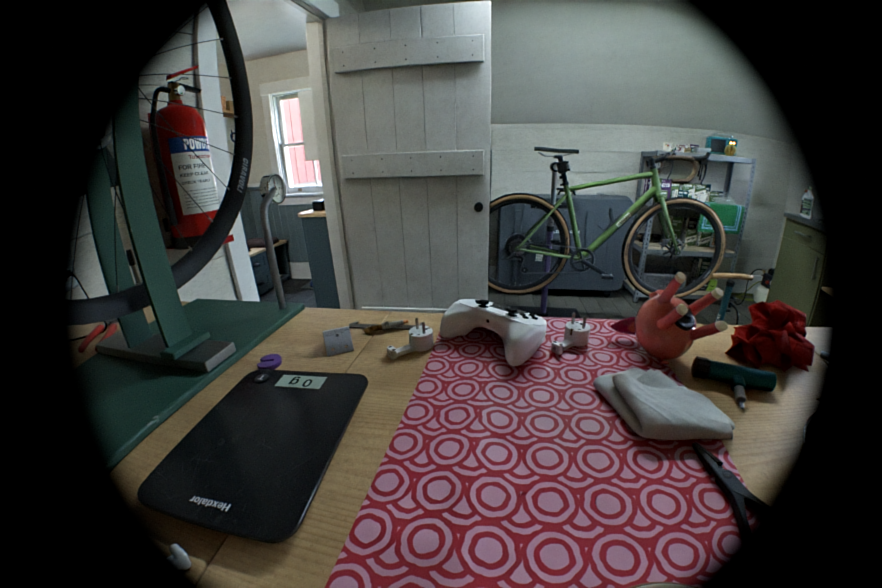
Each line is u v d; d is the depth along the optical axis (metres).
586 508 0.260
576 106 2.647
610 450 0.315
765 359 0.412
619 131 2.769
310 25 1.649
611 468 0.295
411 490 0.284
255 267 3.163
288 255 3.726
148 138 0.786
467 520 0.253
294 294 3.319
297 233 3.605
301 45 2.755
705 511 0.241
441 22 1.563
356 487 0.287
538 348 0.501
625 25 1.982
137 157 0.367
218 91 0.992
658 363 0.451
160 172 0.748
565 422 0.355
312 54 1.710
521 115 2.797
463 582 0.209
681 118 2.579
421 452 0.324
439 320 0.600
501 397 0.397
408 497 0.277
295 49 2.839
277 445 0.309
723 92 2.264
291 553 0.228
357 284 2.184
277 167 3.339
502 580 0.211
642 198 1.990
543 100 2.636
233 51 0.545
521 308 2.846
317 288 2.475
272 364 0.461
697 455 0.295
